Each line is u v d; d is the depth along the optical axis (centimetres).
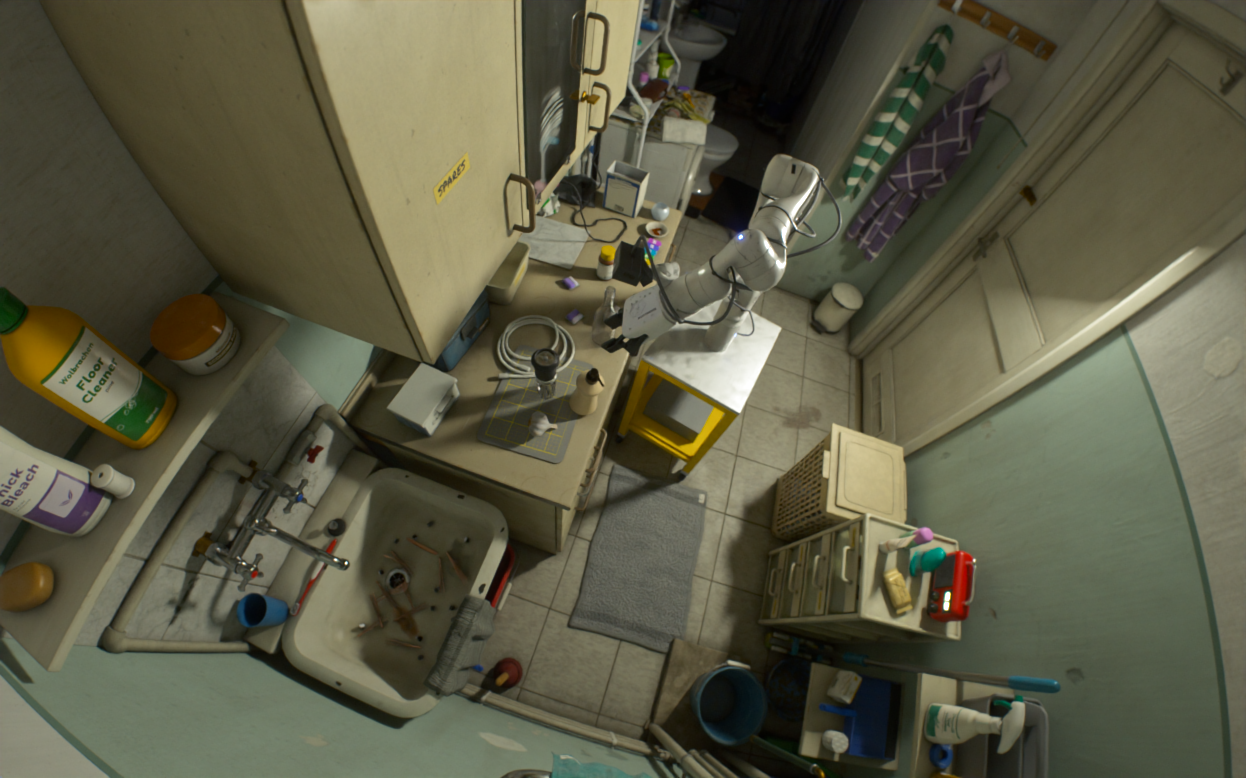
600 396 115.0
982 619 106.2
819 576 137.9
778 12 303.8
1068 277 121.6
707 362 146.9
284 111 28.9
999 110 155.2
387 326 53.0
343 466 102.1
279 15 22.4
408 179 39.7
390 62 31.2
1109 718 62.6
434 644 99.6
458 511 107.2
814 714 116.4
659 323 79.8
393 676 90.7
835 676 122.7
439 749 76.8
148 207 42.6
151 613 54.9
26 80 24.4
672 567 177.6
